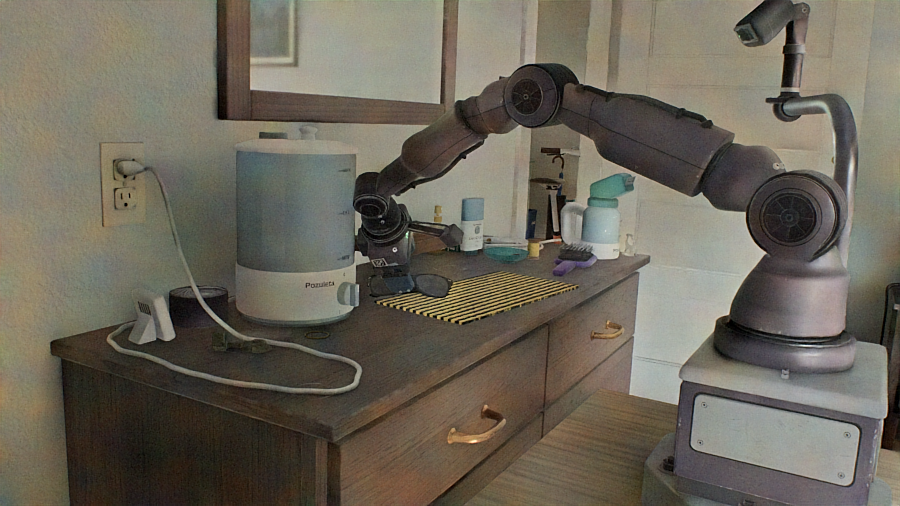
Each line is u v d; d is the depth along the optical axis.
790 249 0.683
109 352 0.896
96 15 0.956
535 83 0.810
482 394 1.041
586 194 3.033
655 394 2.956
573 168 7.268
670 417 1.018
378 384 0.827
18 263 0.904
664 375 2.929
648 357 2.962
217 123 1.159
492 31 1.938
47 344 0.950
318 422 0.724
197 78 1.114
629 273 1.596
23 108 0.887
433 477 0.940
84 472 0.956
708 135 0.726
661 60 2.779
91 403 0.929
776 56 2.599
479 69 1.899
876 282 2.790
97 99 0.972
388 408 0.797
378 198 1.009
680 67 2.751
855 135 0.867
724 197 0.718
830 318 0.679
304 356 0.913
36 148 0.907
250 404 0.767
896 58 2.666
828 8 2.513
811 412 0.634
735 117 2.697
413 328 1.054
